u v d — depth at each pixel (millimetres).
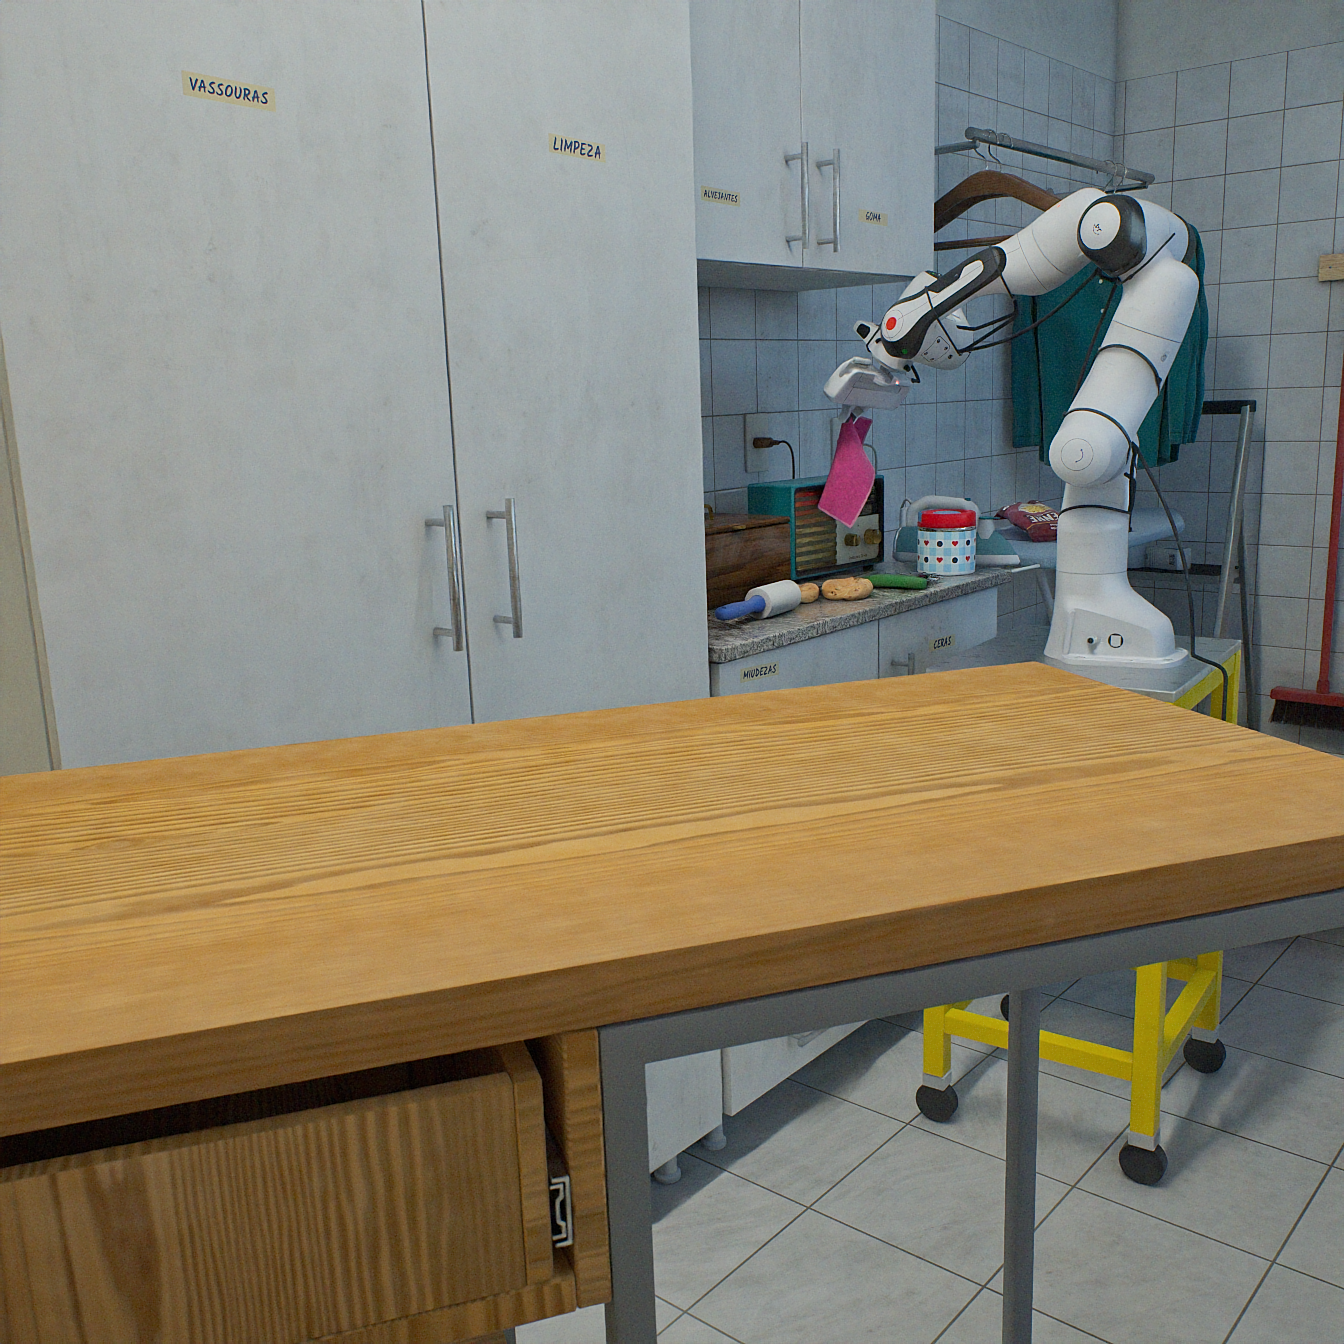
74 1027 583
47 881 766
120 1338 590
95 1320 584
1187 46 3736
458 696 1578
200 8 1238
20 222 1138
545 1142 674
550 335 1625
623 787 907
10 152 1125
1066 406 3449
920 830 798
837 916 674
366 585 1457
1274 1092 2323
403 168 1432
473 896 719
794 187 2213
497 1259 642
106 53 1177
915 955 688
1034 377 3481
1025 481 3724
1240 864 746
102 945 671
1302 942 2926
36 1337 577
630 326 1732
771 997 667
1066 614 2110
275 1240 604
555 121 1592
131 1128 791
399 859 781
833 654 2194
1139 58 3826
